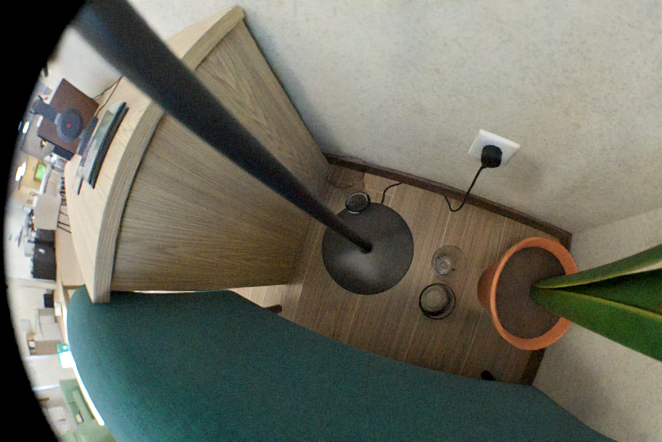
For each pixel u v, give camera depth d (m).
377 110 0.393
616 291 0.173
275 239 0.530
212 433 0.085
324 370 0.292
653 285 0.115
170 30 0.141
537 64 0.183
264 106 0.326
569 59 0.152
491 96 0.271
